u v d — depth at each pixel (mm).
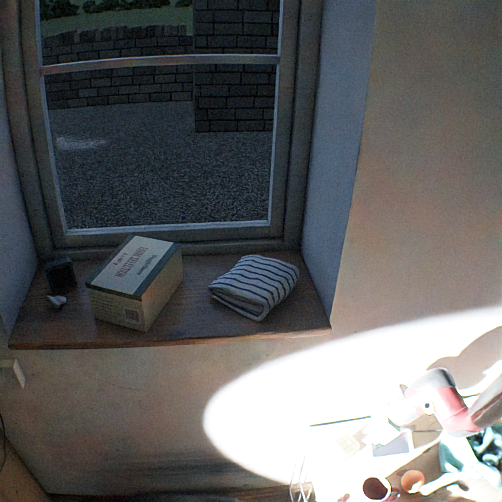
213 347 1042
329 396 1226
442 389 987
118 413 1143
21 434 1162
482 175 879
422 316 1096
